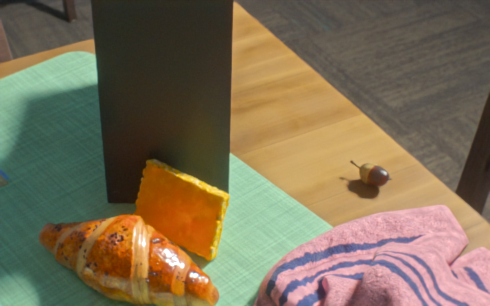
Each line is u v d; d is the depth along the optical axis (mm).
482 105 2235
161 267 667
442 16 2596
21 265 716
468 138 2125
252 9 2615
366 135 865
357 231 734
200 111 719
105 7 662
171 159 747
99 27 672
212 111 719
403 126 2161
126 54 686
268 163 830
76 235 694
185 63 692
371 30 2526
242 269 715
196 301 672
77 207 772
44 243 718
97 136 854
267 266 718
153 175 733
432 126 2162
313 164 829
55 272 710
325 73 2345
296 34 2503
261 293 673
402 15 2597
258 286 701
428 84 2309
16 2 2640
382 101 2245
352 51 2434
